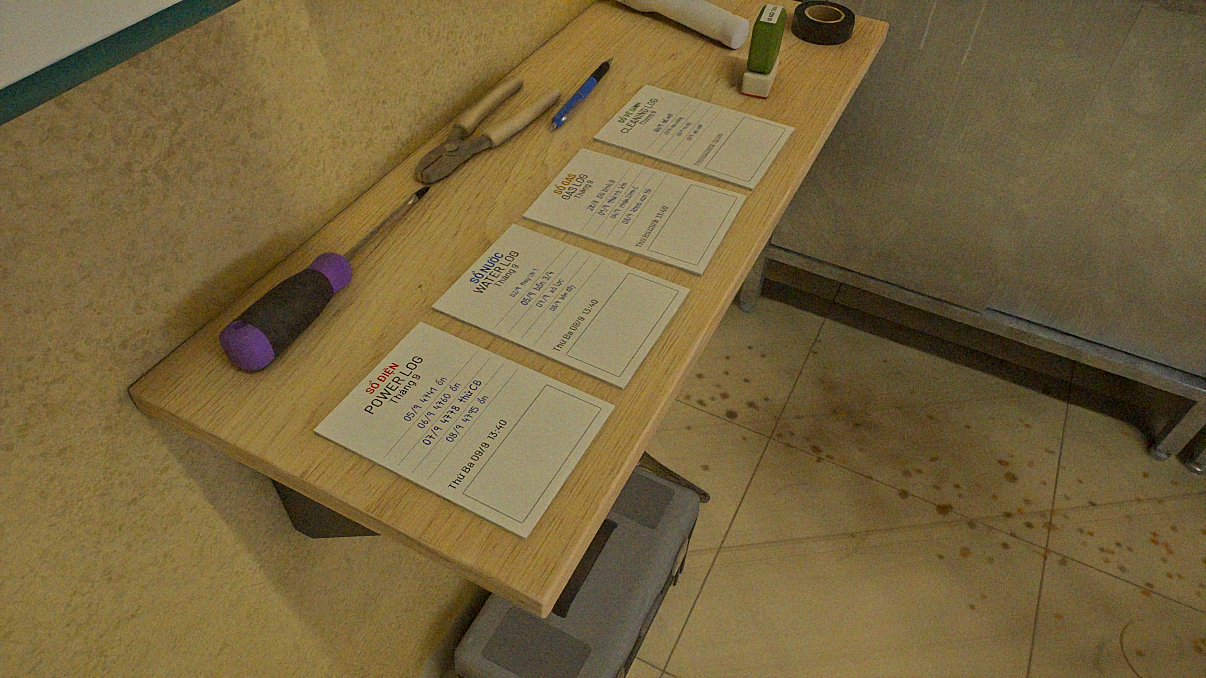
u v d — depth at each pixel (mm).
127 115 440
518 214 633
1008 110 1262
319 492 463
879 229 1505
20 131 393
